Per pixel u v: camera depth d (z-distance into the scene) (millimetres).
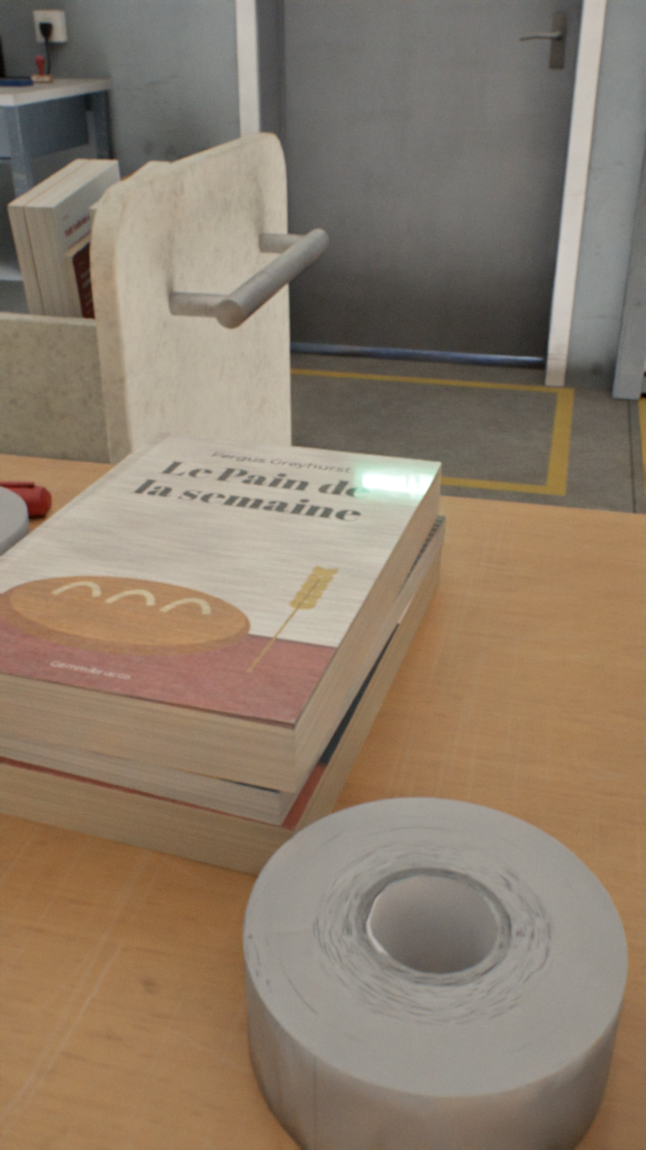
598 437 3035
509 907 270
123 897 324
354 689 376
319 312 3798
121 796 335
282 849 289
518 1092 226
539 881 278
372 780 373
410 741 393
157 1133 256
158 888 328
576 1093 239
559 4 3177
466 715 407
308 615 353
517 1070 229
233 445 492
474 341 3715
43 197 913
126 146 3424
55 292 937
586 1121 252
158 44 3255
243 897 324
